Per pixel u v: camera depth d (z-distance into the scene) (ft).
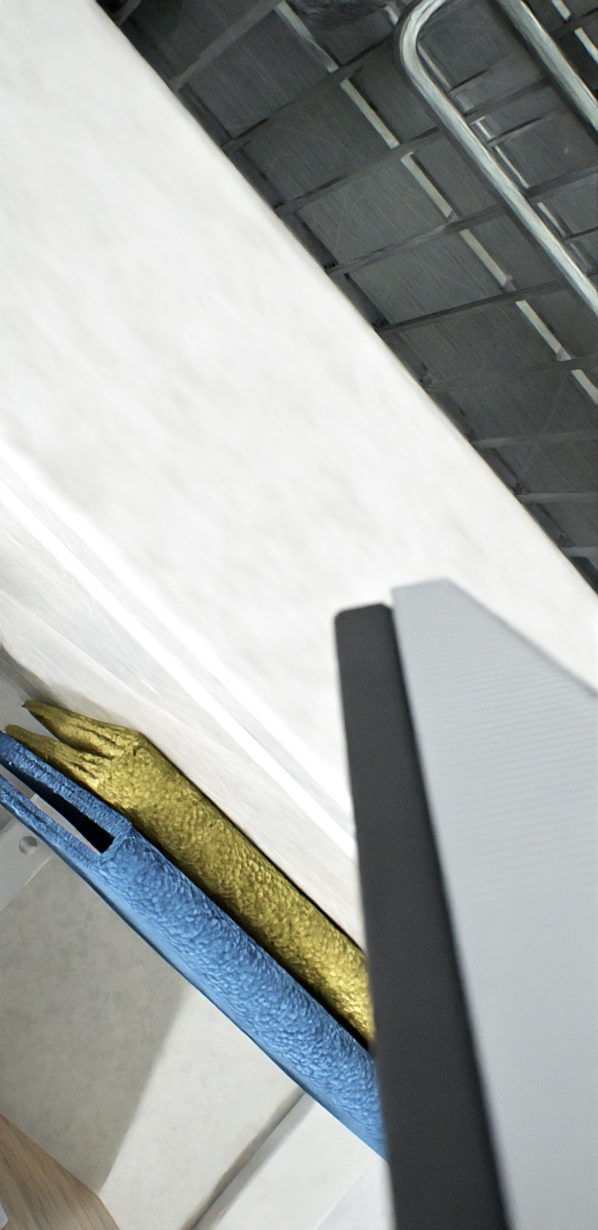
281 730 0.778
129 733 1.180
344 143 1.774
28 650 1.275
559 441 1.375
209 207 0.749
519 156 1.859
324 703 0.784
